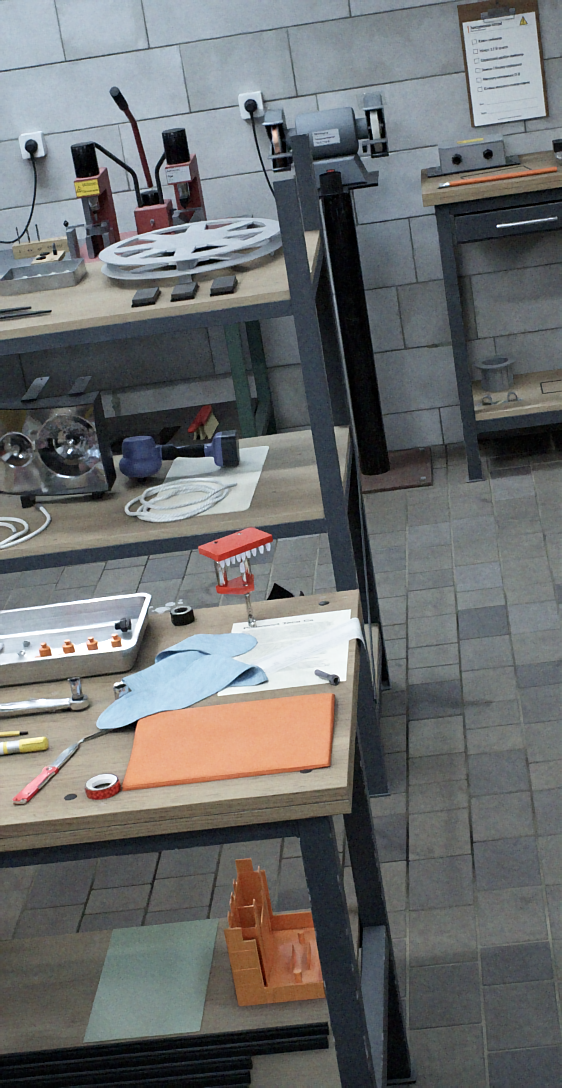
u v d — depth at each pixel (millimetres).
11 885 3704
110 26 5518
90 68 5565
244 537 2609
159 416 5829
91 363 5885
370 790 3811
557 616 4522
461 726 4053
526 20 5443
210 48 5526
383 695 4260
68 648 2620
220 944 2817
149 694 2462
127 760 2298
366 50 5505
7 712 2464
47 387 5920
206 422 5541
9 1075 2575
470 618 4592
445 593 4767
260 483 3817
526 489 5404
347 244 5454
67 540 3670
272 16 5485
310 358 3499
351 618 2608
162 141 5630
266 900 2810
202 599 4988
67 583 5264
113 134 5629
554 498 5300
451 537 5141
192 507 3734
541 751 3887
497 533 5115
